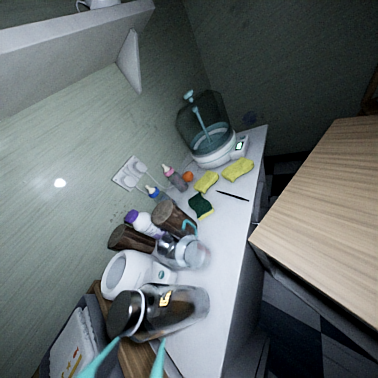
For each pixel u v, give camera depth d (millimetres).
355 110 812
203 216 405
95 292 386
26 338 328
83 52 299
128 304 139
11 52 187
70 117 374
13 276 307
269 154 1335
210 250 338
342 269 187
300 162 1219
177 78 718
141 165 508
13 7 290
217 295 270
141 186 569
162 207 337
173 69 690
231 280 273
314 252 213
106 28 291
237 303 312
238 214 356
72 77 346
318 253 210
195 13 743
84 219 412
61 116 359
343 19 584
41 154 333
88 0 321
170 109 687
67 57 275
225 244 326
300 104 896
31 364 336
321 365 576
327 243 211
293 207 271
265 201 988
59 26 221
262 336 640
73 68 319
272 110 994
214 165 521
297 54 719
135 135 536
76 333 306
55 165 354
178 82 726
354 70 688
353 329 514
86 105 402
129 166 488
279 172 1278
